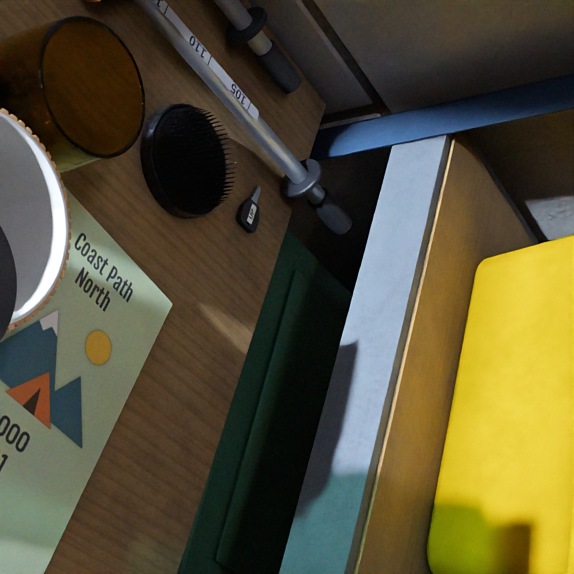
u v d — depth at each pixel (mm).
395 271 737
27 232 474
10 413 554
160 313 661
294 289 914
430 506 709
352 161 943
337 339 965
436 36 779
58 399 583
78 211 610
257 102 787
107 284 624
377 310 725
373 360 700
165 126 678
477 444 711
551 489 654
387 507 660
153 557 646
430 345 732
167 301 668
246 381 849
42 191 466
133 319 640
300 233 1073
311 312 933
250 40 753
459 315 776
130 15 676
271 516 854
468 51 784
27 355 567
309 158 868
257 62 792
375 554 643
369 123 849
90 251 615
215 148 721
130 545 630
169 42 707
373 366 697
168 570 656
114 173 650
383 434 669
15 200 475
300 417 903
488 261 800
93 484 610
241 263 751
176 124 674
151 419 657
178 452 675
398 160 806
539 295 746
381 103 868
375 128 841
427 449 713
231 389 728
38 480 566
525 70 785
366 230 1036
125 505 630
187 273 700
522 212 941
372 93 860
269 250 782
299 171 778
